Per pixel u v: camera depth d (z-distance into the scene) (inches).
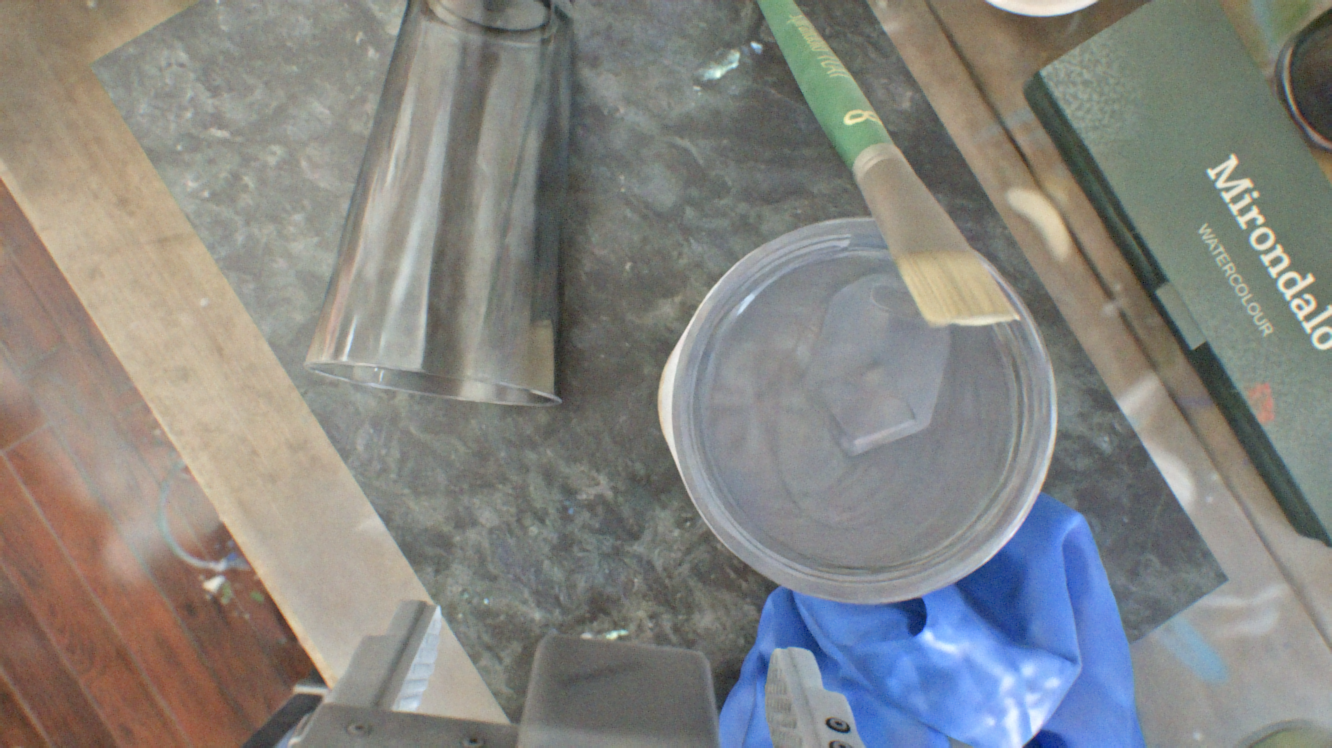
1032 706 14.15
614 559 16.76
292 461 16.51
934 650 13.17
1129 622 17.27
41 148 16.37
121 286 16.40
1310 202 16.67
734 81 17.05
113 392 50.70
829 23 17.17
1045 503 15.96
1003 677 13.55
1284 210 16.64
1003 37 17.39
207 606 50.77
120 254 16.41
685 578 16.83
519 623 16.64
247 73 16.56
